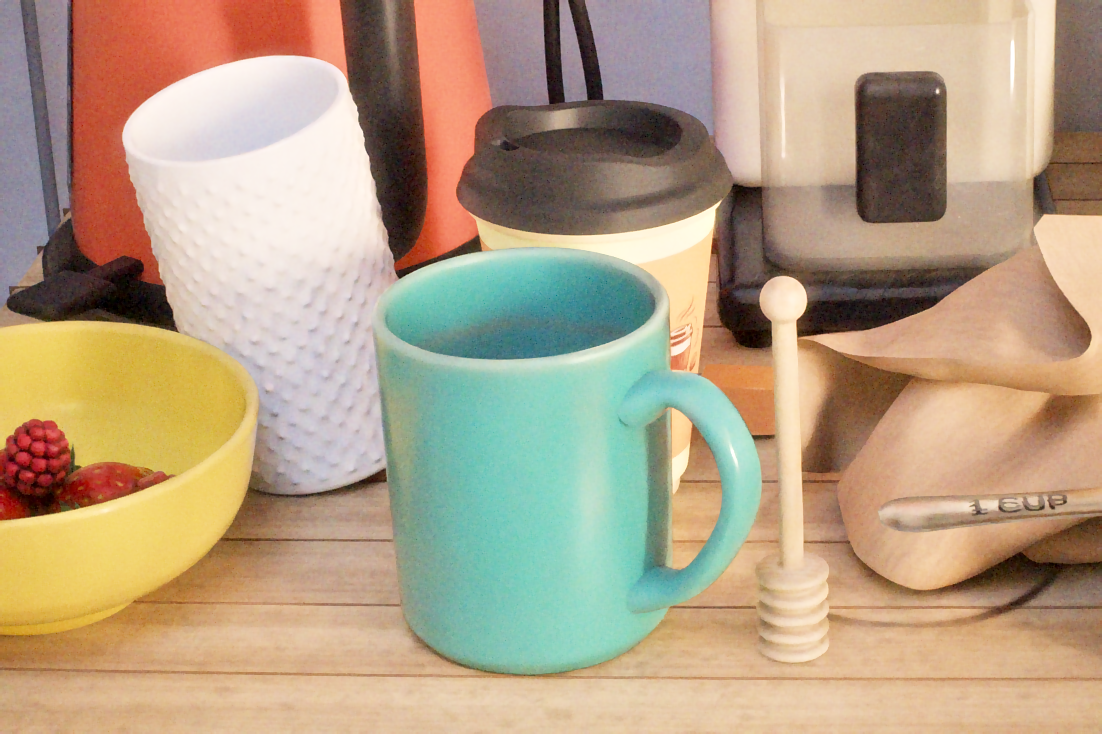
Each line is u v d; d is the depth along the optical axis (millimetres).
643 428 779
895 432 842
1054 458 811
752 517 769
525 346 836
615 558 786
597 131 881
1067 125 1197
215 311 873
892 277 977
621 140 873
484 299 828
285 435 891
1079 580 832
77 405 903
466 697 790
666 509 802
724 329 1009
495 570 781
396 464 790
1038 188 1047
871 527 832
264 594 850
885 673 790
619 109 880
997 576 837
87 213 1004
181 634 830
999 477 818
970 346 817
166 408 893
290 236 858
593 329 827
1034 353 806
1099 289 812
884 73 942
